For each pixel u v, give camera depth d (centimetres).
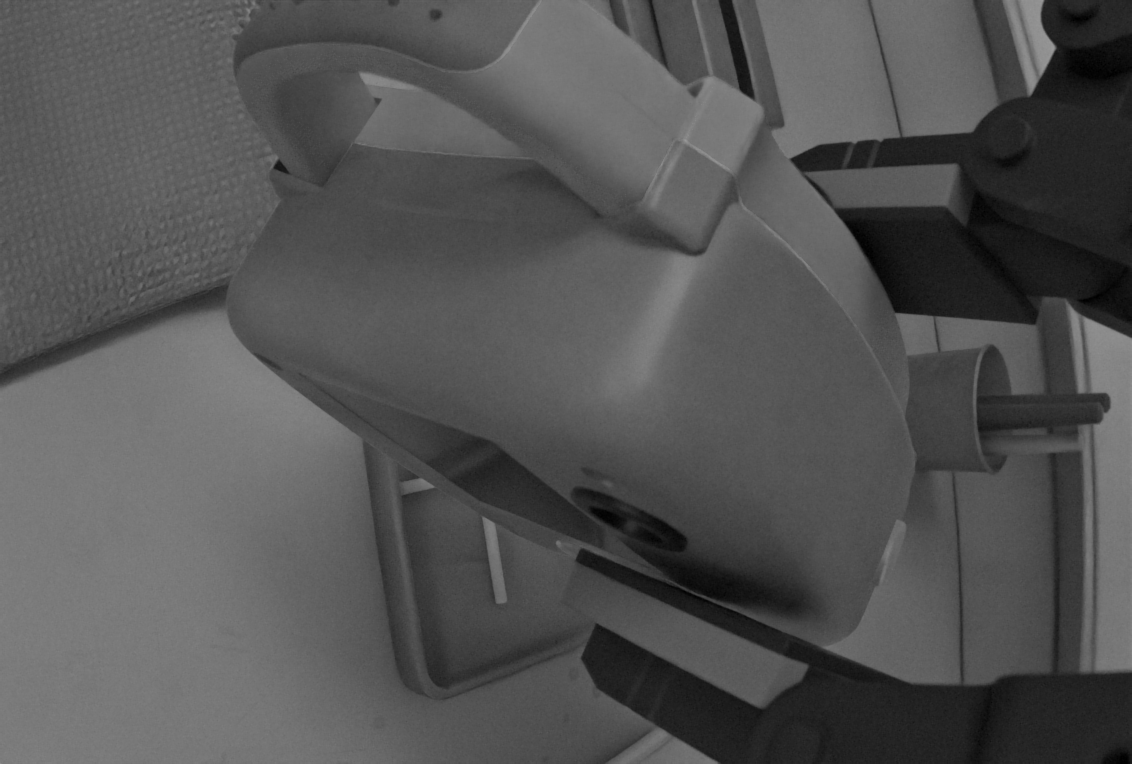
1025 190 7.5
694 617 9.0
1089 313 8.9
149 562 18.2
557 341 7.6
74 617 16.8
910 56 43.1
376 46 7.0
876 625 40.3
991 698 5.8
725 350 7.6
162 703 18.0
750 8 30.5
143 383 18.3
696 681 9.1
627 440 7.4
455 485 13.3
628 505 8.5
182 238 18.1
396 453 13.2
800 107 37.5
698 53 28.7
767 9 36.4
